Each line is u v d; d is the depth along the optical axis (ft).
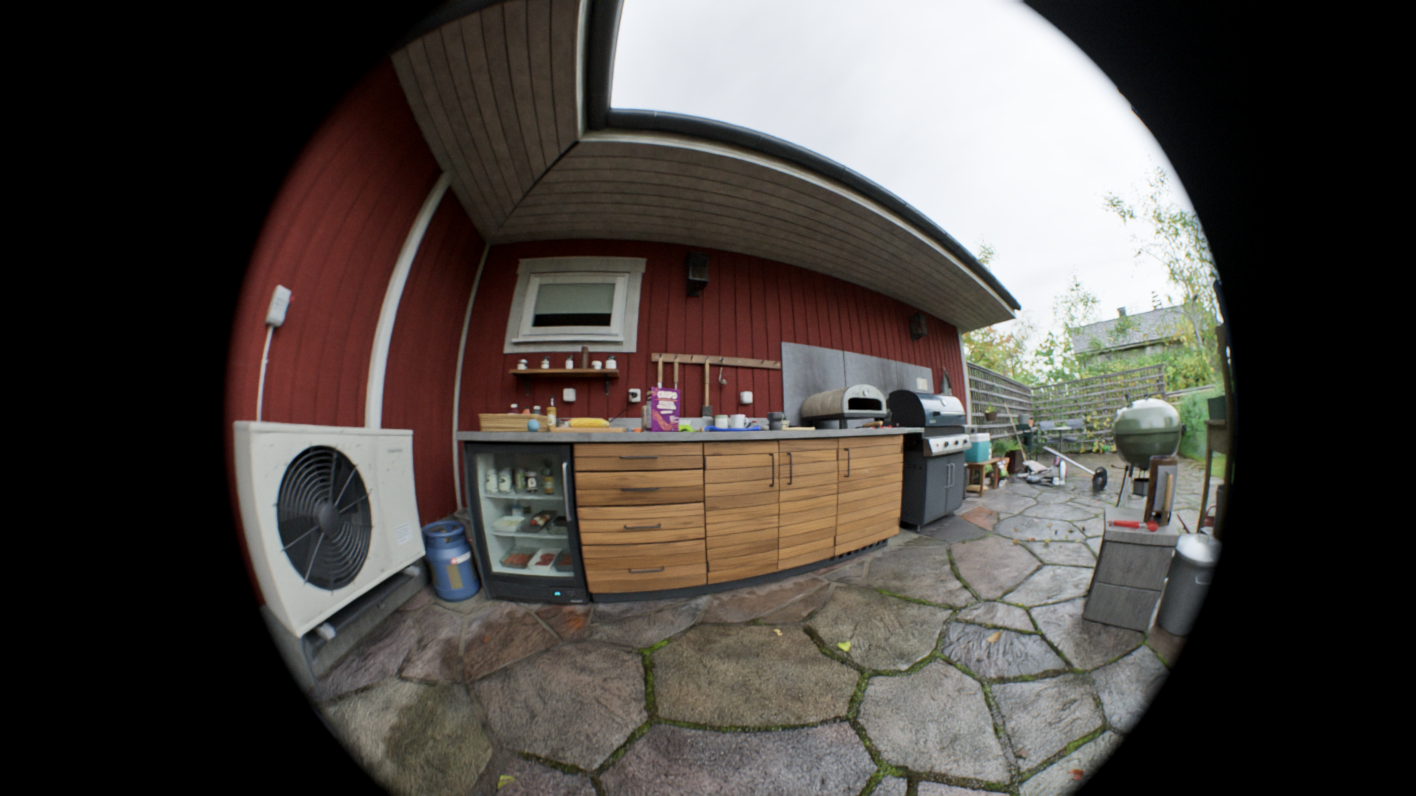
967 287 7.167
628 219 5.317
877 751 1.077
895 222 5.045
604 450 3.850
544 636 2.677
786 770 1.093
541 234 5.118
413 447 3.051
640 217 5.311
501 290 5.006
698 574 4.186
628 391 5.999
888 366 8.550
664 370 6.315
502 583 3.175
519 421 3.726
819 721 1.643
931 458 6.483
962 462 6.921
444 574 2.569
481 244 4.486
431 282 3.058
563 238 5.510
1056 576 2.301
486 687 1.386
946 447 6.266
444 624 1.997
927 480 6.196
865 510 5.340
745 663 2.686
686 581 4.106
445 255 3.243
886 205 4.889
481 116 1.468
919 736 1.076
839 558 5.407
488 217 3.867
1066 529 3.509
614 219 5.230
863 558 5.483
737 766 1.179
